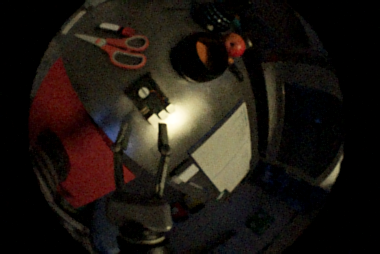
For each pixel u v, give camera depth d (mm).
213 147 280
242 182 562
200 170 302
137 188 1156
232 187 510
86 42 75
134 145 187
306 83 115
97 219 420
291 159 371
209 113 257
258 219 805
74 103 157
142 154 200
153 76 171
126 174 291
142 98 158
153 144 207
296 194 1611
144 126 189
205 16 134
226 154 326
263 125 494
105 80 129
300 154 334
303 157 304
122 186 68
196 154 255
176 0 117
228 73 257
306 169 241
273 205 831
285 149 446
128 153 184
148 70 163
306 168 245
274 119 310
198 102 233
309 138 325
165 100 171
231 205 1306
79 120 178
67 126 153
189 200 1479
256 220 812
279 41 163
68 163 152
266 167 1377
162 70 176
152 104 165
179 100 210
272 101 275
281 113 264
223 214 1235
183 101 215
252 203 1114
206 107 248
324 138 192
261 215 800
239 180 532
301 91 2699
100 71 118
